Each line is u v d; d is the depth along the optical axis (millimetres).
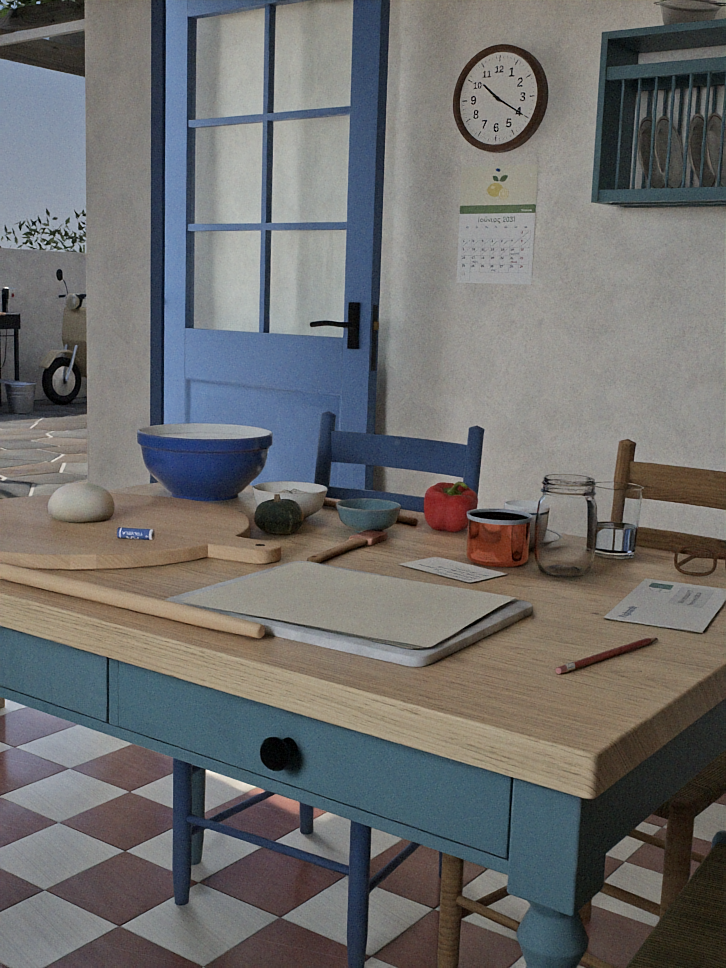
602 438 3146
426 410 3463
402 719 1039
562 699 1059
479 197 3277
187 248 3808
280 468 3662
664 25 2728
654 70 2758
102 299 4170
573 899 981
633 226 3027
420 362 3455
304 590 1356
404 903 2183
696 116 2786
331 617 1246
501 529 1559
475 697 1057
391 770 1101
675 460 3035
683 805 1565
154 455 1958
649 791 1162
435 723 1019
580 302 3138
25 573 1391
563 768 950
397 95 3395
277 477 3674
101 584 1414
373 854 2371
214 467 1939
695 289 2952
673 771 1213
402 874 2293
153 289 3982
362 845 1912
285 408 3621
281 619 1231
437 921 2124
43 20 7038
